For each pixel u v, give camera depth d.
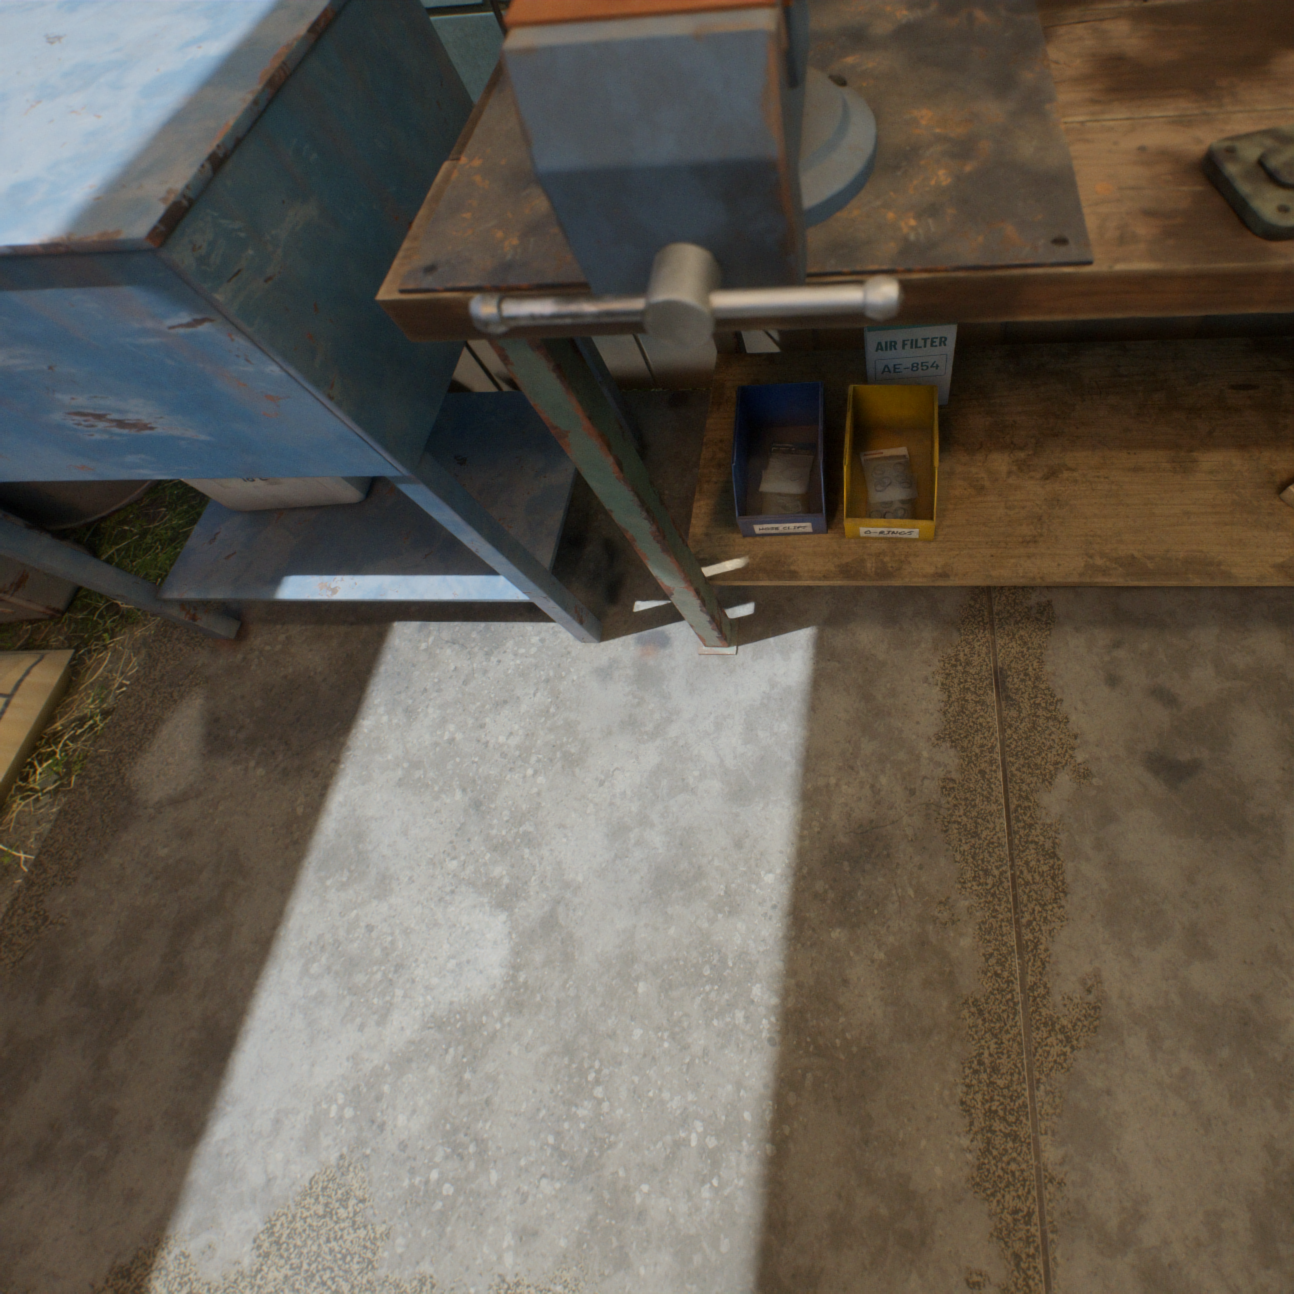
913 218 0.486
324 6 0.673
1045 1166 0.906
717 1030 1.010
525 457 1.336
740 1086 0.975
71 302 0.576
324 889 1.152
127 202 0.531
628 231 0.356
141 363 0.642
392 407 0.766
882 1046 0.984
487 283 0.491
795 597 1.340
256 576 1.254
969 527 1.157
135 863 1.200
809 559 1.153
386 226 0.759
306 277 0.653
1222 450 1.188
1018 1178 0.903
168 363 0.640
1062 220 0.472
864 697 1.232
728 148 0.317
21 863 1.222
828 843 1.120
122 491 1.585
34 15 0.722
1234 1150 0.898
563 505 1.273
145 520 1.581
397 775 1.236
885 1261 0.875
